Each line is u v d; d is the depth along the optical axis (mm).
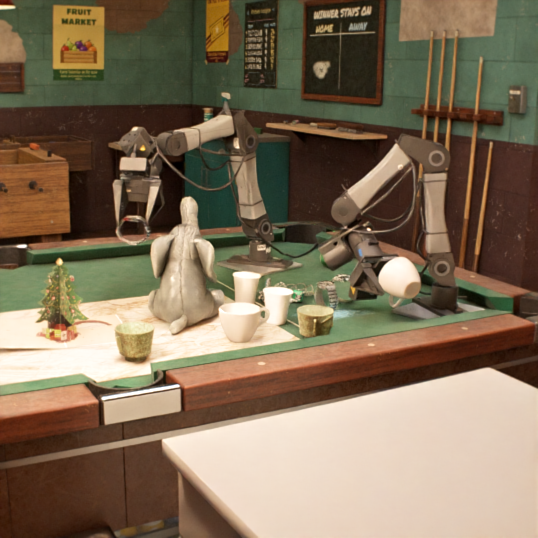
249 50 5843
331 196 5080
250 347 1594
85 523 1375
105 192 6702
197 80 6735
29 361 1590
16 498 1304
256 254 2381
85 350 1662
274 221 5559
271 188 5489
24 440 1269
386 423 1133
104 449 1359
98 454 1358
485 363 1751
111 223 6789
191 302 1800
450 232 4113
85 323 1838
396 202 4493
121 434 1370
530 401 1214
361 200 1901
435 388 1263
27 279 2214
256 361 1511
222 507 921
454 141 4013
